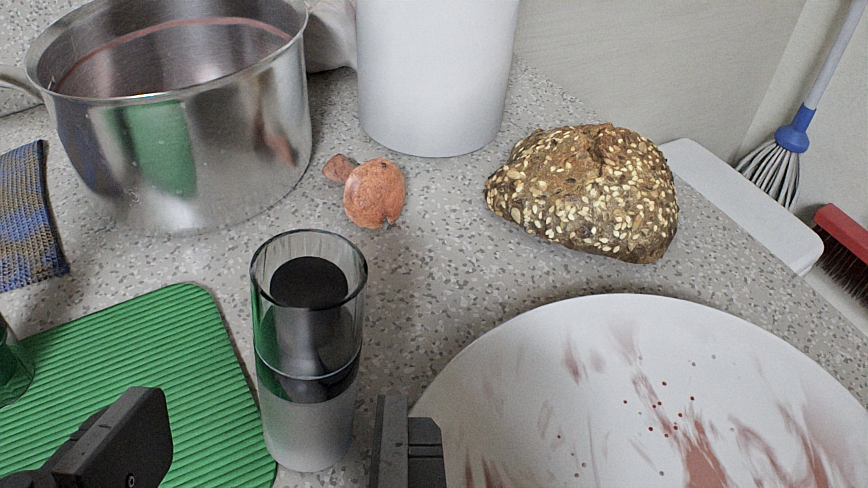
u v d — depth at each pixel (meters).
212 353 0.233
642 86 0.799
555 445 0.198
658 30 0.732
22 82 0.253
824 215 0.921
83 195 0.306
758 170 1.011
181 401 0.215
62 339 0.230
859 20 0.818
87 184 0.269
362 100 0.349
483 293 0.272
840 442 0.192
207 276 0.269
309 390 0.162
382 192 0.287
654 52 0.760
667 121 0.902
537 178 0.294
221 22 0.345
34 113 0.367
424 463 0.101
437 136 0.336
